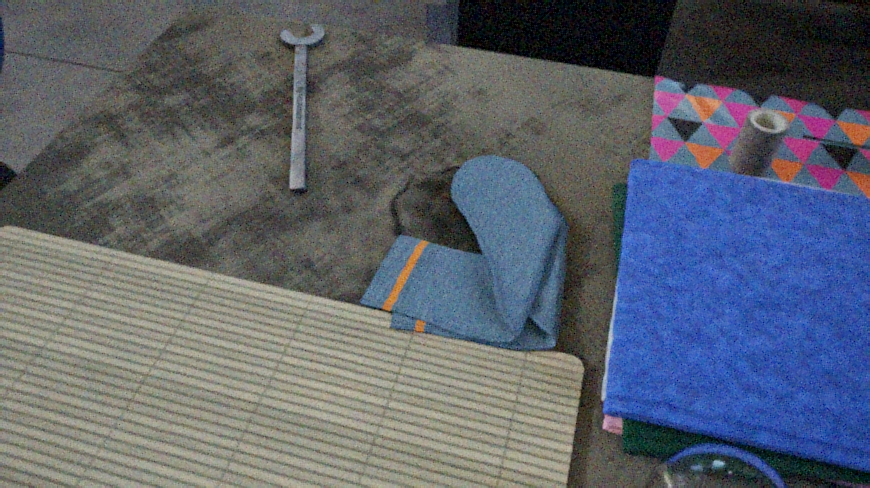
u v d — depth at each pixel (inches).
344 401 18.57
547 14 77.98
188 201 23.89
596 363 19.74
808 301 19.65
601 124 27.14
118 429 17.92
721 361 18.27
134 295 20.86
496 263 21.53
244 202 23.90
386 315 20.51
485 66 29.72
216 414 18.25
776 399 17.53
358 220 23.41
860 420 17.17
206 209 23.64
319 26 31.08
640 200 22.34
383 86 28.62
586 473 17.53
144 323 20.17
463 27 78.72
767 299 19.69
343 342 19.84
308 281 21.59
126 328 20.05
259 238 22.78
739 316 19.27
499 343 19.76
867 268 20.54
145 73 28.97
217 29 31.37
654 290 19.85
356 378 19.05
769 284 20.06
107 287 21.05
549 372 19.28
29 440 17.68
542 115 27.47
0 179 52.28
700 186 22.81
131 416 18.17
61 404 18.38
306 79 28.45
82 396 18.54
